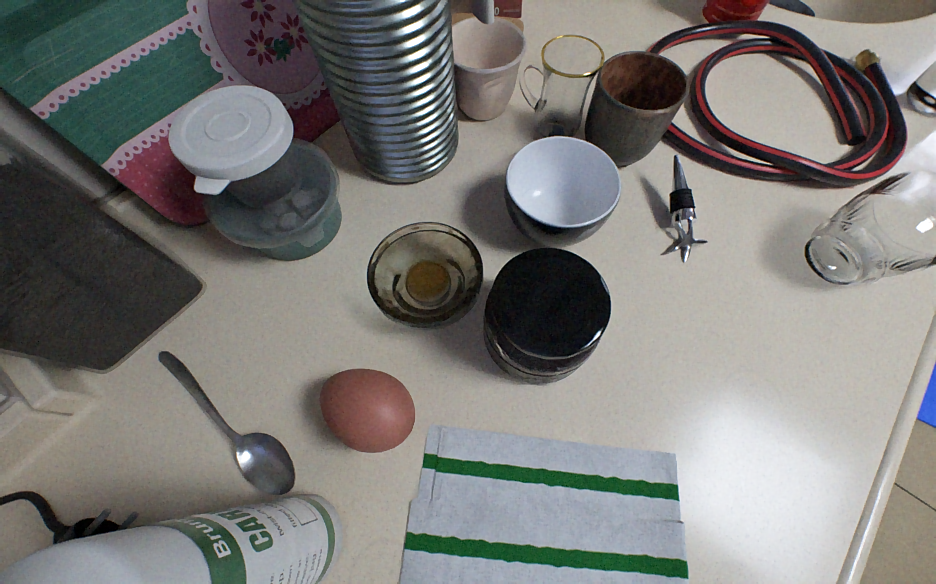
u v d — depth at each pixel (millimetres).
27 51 258
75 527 258
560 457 291
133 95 307
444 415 306
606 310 254
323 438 299
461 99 406
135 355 327
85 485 288
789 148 414
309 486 286
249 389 315
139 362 325
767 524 274
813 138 419
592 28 498
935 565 998
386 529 275
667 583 254
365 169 396
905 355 322
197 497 284
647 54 356
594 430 300
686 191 358
